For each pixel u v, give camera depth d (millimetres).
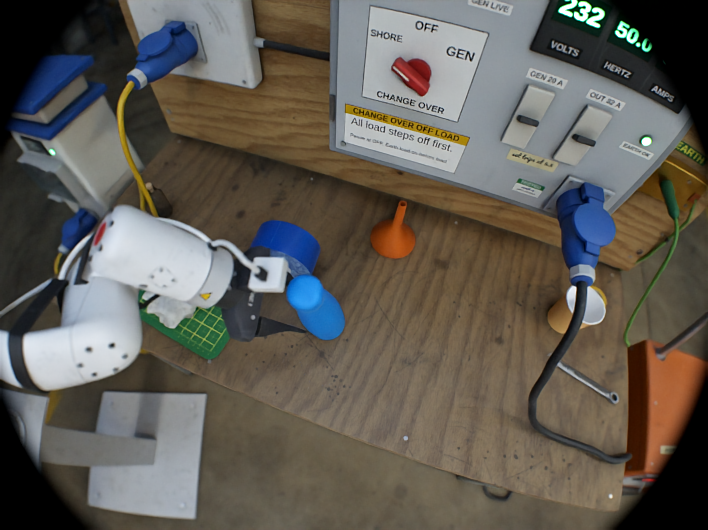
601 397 616
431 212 834
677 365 785
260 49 612
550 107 393
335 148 585
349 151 579
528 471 546
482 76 394
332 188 857
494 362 647
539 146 443
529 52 350
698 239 1997
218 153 902
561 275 760
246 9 521
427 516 1178
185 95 775
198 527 1110
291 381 609
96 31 2973
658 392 747
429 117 470
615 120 370
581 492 525
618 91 341
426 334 670
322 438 1308
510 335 677
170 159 884
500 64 374
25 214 1785
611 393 613
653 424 704
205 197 820
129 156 552
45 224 1754
